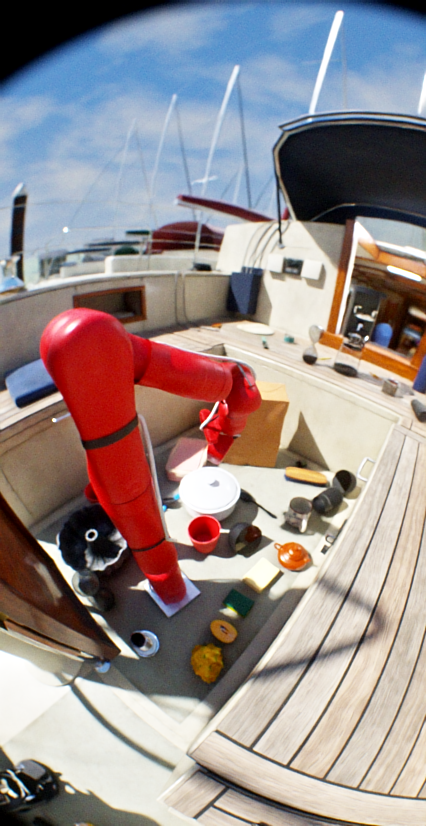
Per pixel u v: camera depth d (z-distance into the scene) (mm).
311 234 1269
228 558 797
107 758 203
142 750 262
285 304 1610
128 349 220
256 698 220
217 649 514
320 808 85
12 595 155
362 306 967
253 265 1520
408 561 424
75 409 200
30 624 180
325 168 961
